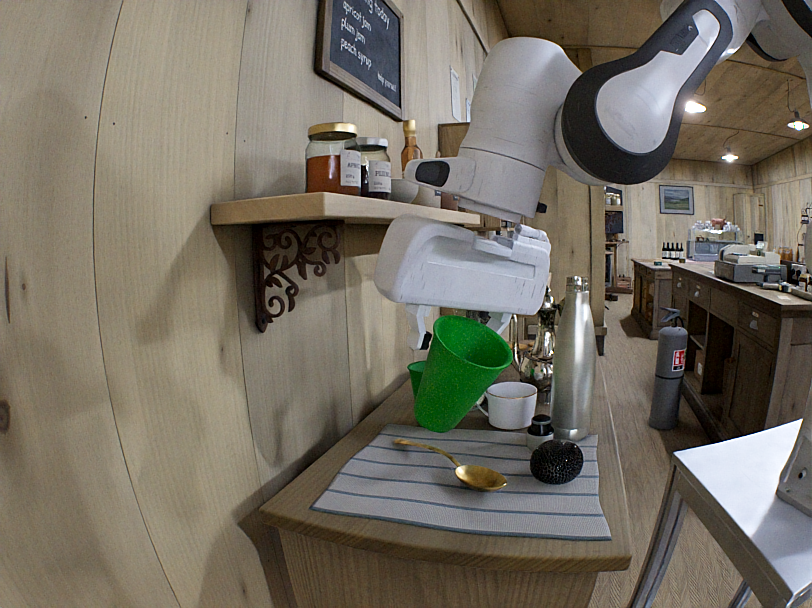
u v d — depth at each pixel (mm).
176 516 453
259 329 647
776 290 1831
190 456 496
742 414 1861
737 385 1999
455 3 1872
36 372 293
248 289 629
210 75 517
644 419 2749
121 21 352
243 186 610
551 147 435
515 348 961
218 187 559
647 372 3731
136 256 429
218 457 548
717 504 465
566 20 3614
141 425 424
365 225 1010
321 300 833
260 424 646
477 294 467
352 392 952
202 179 528
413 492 581
